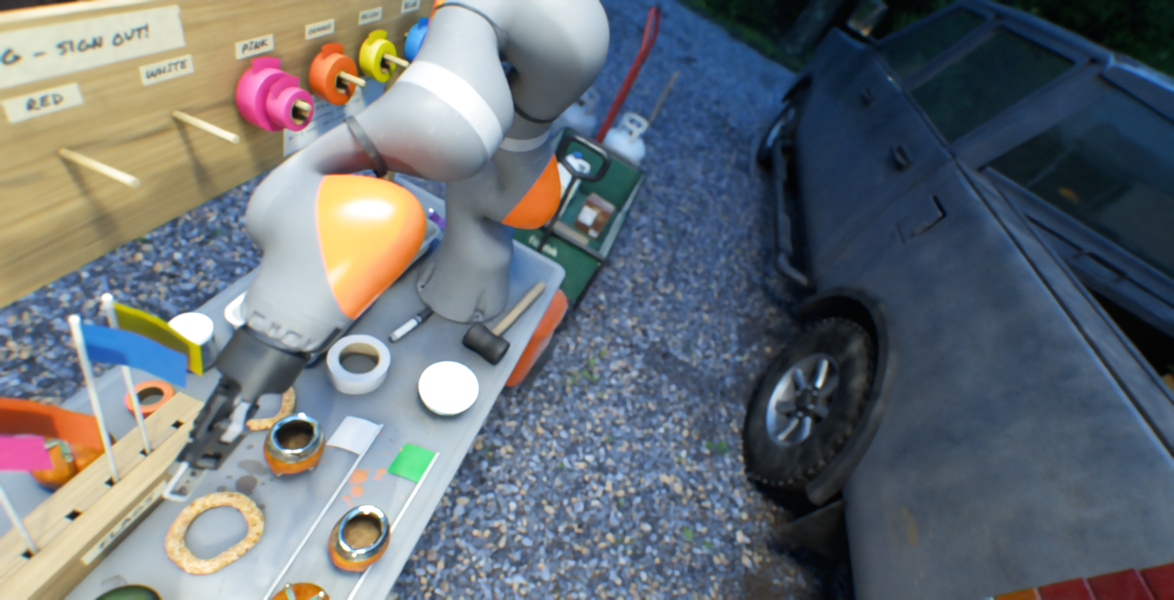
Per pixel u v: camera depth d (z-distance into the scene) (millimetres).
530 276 1412
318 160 528
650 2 7746
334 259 478
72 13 483
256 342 480
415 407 1012
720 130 5181
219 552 736
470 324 1210
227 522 763
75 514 649
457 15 569
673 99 5181
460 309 1177
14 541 599
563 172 2477
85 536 628
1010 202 1808
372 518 799
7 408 405
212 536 745
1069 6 23426
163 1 556
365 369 1021
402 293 1185
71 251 609
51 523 623
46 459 426
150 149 637
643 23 6710
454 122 534
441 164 561
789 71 8777
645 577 1728
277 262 476
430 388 1034
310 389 948
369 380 959
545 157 901
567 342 2314
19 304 1487
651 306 2758
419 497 903
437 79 533
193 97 656
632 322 2593
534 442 1902
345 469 882
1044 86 1898
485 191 967
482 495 1682
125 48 544
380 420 965
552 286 1423
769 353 2930
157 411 748
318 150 523
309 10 765
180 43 600
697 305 2950
